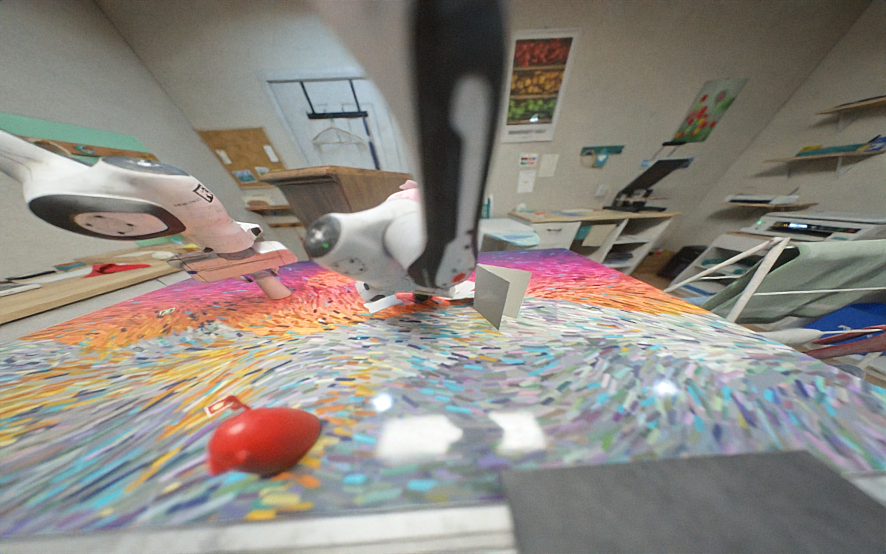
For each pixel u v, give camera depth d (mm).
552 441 219
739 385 269
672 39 1199
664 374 289
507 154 1600
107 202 253
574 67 1267
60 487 200
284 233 2030
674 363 306
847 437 211
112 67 1072
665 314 419
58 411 274
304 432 210
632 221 1818
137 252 1082
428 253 189
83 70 982
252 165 1579
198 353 368
